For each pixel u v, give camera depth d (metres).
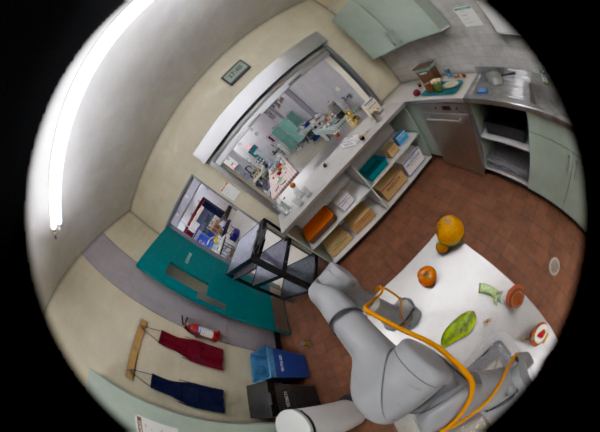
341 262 2.170
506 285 0.260
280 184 3.569
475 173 1.251
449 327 0.336
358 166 2.105
